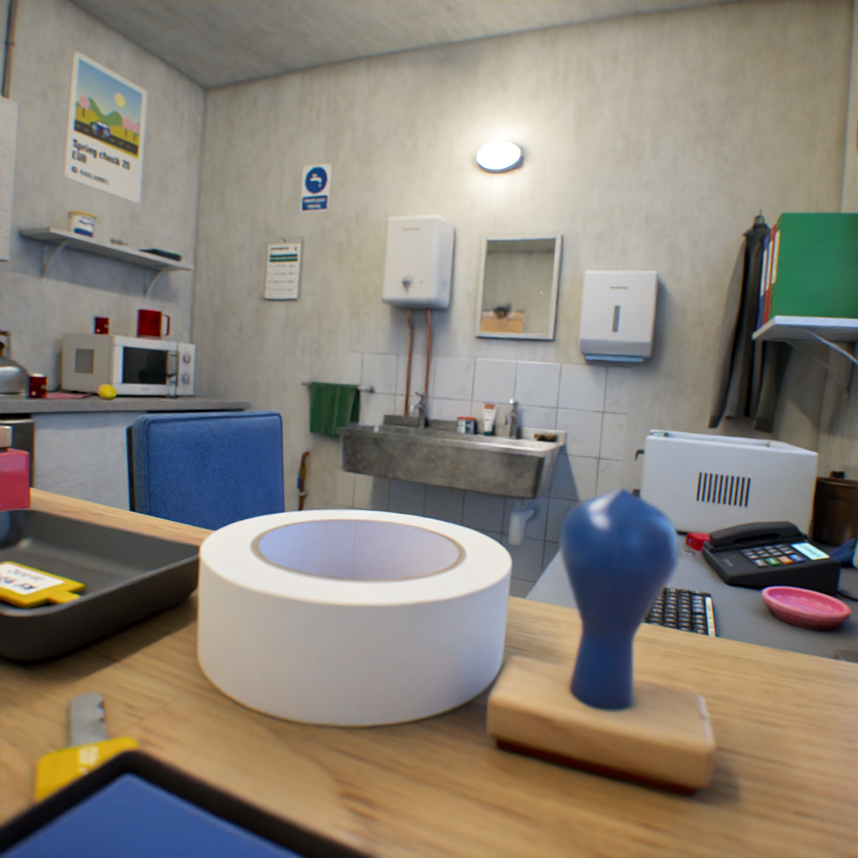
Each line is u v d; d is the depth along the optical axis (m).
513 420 2.486
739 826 0.130
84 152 2.550
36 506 0.370
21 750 0.137
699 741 0.138
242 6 2.398
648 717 0.147
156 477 0.937
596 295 2.268
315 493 2.988
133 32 2.619
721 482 1.324
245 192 3.088
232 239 3.135
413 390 2.743
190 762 0.140
